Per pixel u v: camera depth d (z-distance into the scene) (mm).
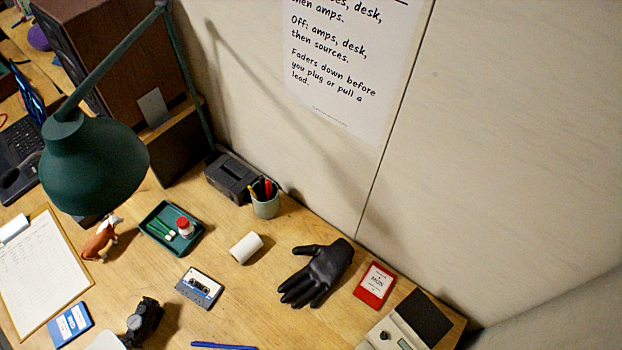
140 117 749
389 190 626
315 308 752
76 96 340
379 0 382
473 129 424
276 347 699
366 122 534
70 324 681
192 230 814
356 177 668
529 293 560
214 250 822
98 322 699
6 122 1040
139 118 748
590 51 280
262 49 588
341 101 539
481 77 371
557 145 362
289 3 470
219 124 924
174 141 848
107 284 752
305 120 649
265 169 928
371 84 475
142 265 787
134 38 461
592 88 299
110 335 646
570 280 477
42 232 811
